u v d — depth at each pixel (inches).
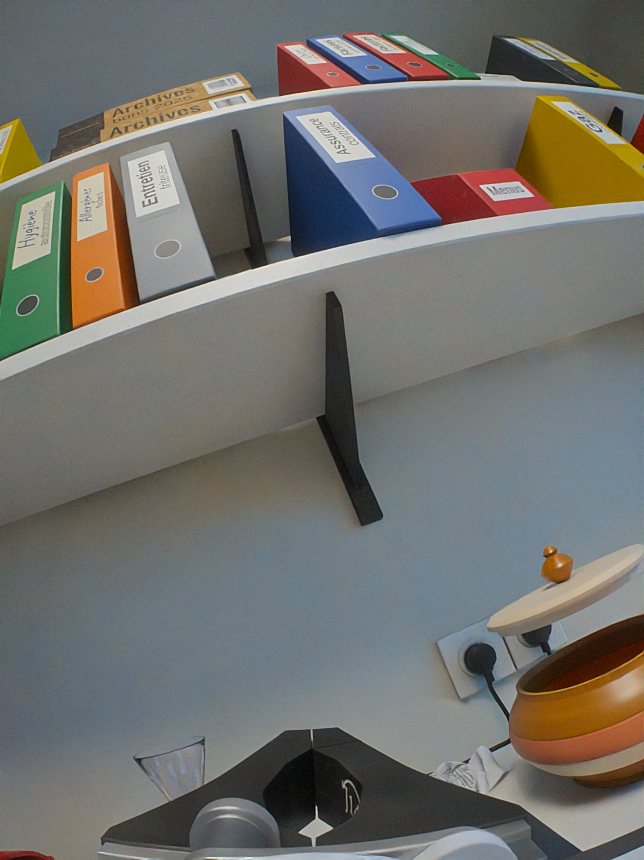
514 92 24.90
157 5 34.37
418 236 16.24
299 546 23.05
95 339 14.49
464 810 2.74
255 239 28.33
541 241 17.62
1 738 18.26
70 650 20.68
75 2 30.33
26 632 21.01
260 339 17.67
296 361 19.91
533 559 22.21
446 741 18.47
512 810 2.57
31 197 19.27
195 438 22.68
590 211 17.40
